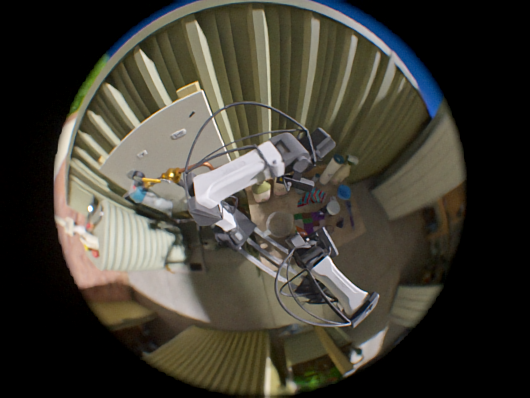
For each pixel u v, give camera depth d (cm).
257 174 22.2
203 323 82.6
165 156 40.1
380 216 132.1
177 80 21.2
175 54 12.1
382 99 29.5
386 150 88.5
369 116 42.7
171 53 11.0
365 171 136.8
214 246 109.2
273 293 108.5
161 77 17.0
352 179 153.7
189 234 139.2
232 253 129.2
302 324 80.2
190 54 14.6
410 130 49.5
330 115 46.4
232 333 72.2
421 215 100.3
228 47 16.6
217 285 115.1
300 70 27.1
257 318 91.5
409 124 39.6
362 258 110.8
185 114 28.4
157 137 30.7
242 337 64.4
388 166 140.9
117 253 31.1
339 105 39.7
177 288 108.1
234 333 71.6
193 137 37.7
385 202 125.9
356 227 58.4
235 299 106.1
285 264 53.2
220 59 20.1
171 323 69.9
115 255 28.7
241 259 130.7
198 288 111.6
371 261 104.6
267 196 63.6
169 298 97.0
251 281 117.5
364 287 88.0
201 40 10.9
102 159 21.2
